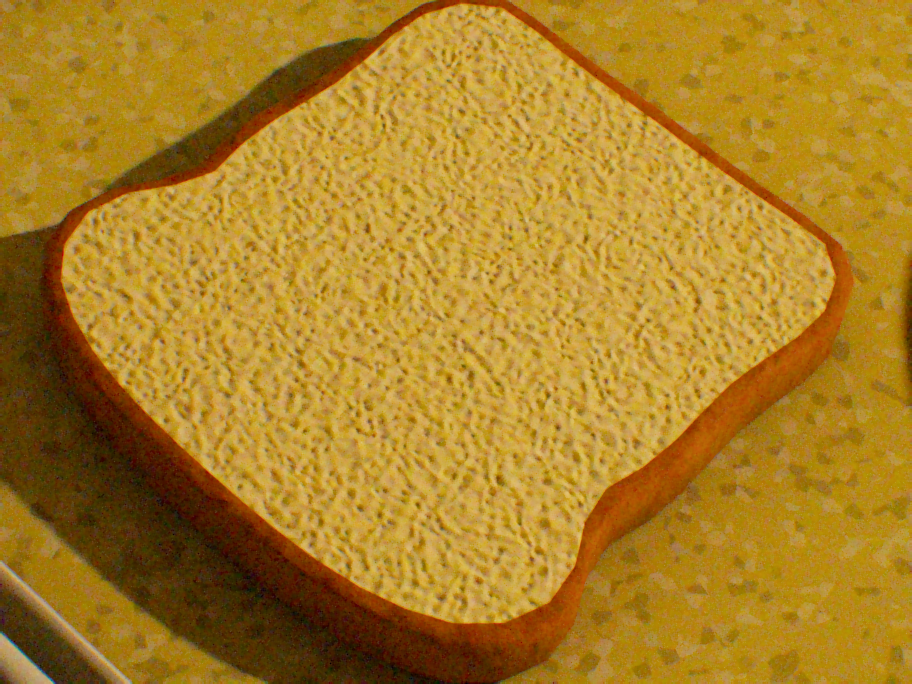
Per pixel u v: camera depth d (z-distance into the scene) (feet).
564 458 1.189
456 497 1.168
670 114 1.401
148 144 1.351
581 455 1.191
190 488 1.164
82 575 1.172
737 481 1.241
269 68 1.396
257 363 1.209
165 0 1.423
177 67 1.390
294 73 1.395
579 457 1.190
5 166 1.332
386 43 1.357
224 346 1.213
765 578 1.206
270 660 1.152
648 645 1.175
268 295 1.236
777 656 1.178
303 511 1.156
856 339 1.307
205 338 1.216
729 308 1.258
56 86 1.372
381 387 1.206
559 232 1.280
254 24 1.417
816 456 1.256
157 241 1.252
